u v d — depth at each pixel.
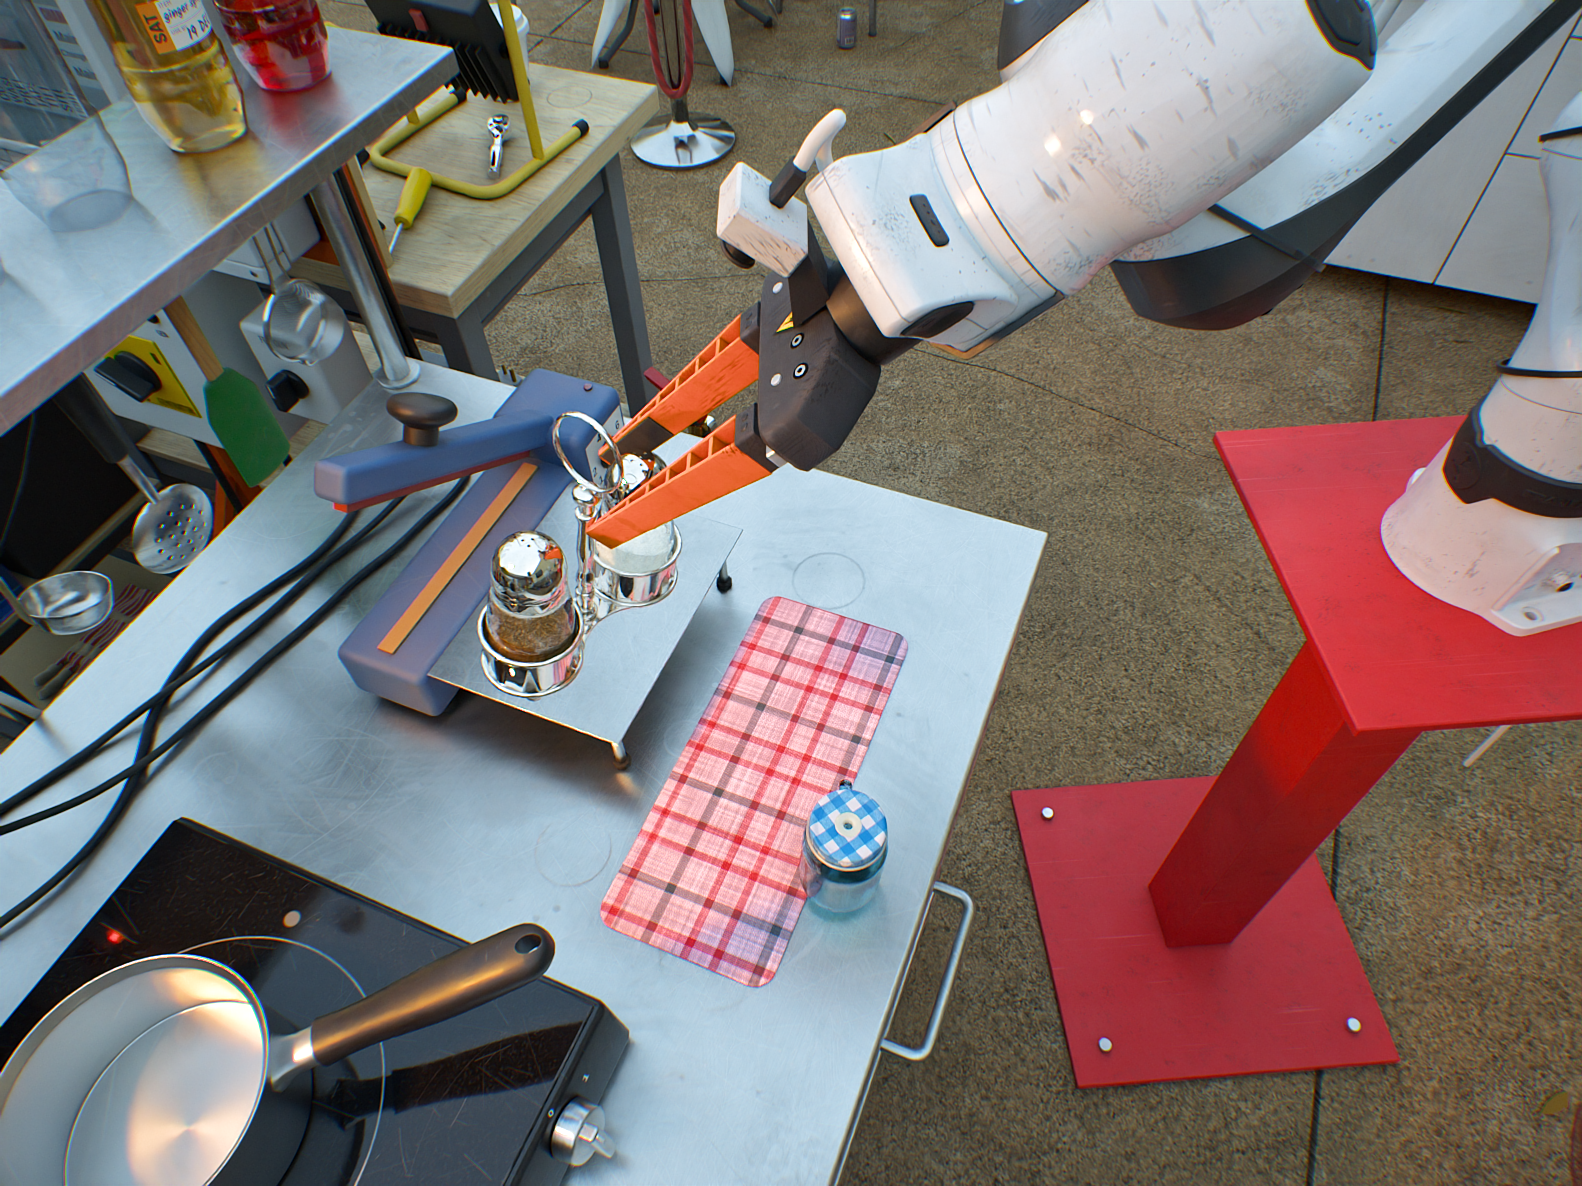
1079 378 2.387
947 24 3.554
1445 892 1.609
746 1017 0.656
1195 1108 1.428
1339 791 1.161
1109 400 2.337
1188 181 0.363
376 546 0.915
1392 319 2.492
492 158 1.373
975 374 2.405
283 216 1.070
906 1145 1.409
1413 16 0.456
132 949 0.628
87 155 0.683
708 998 0.664
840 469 2.222
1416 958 1.548
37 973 0.685
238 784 0.770
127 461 0.753
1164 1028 1.482
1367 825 1.682
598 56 3.470
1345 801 1.183
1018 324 0.414
